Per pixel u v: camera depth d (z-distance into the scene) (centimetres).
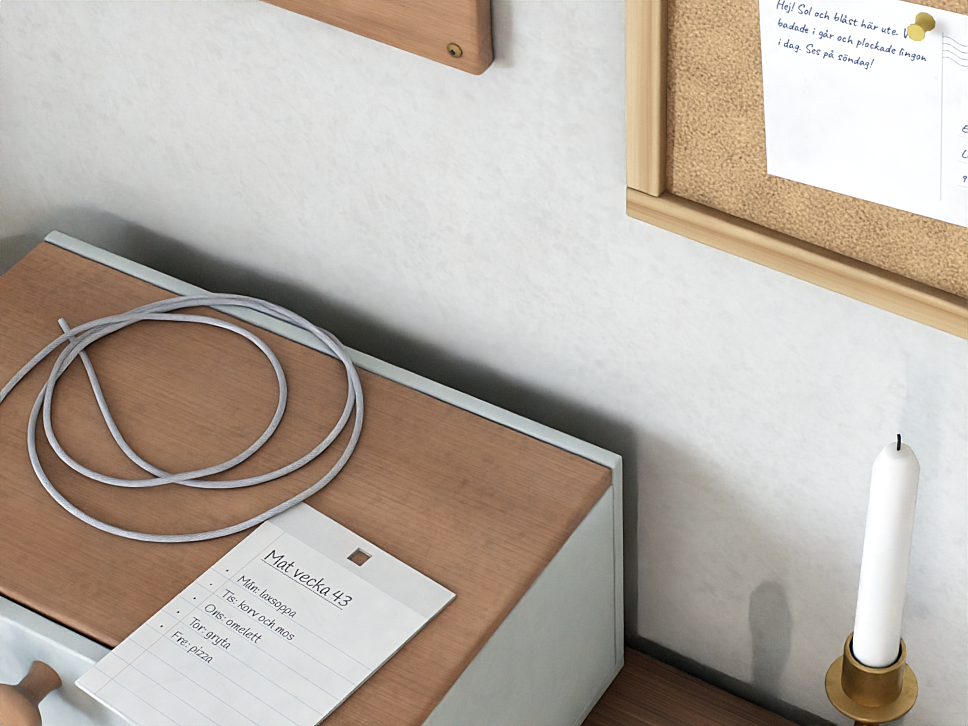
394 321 123.9
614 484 115.8
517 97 107.4
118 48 122.0
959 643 114.9
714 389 112.9
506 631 109.9
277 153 120.2
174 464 116.1
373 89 112.7
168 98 122.4
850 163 97.1
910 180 95.9
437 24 104.9
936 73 91.6
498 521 112.4
